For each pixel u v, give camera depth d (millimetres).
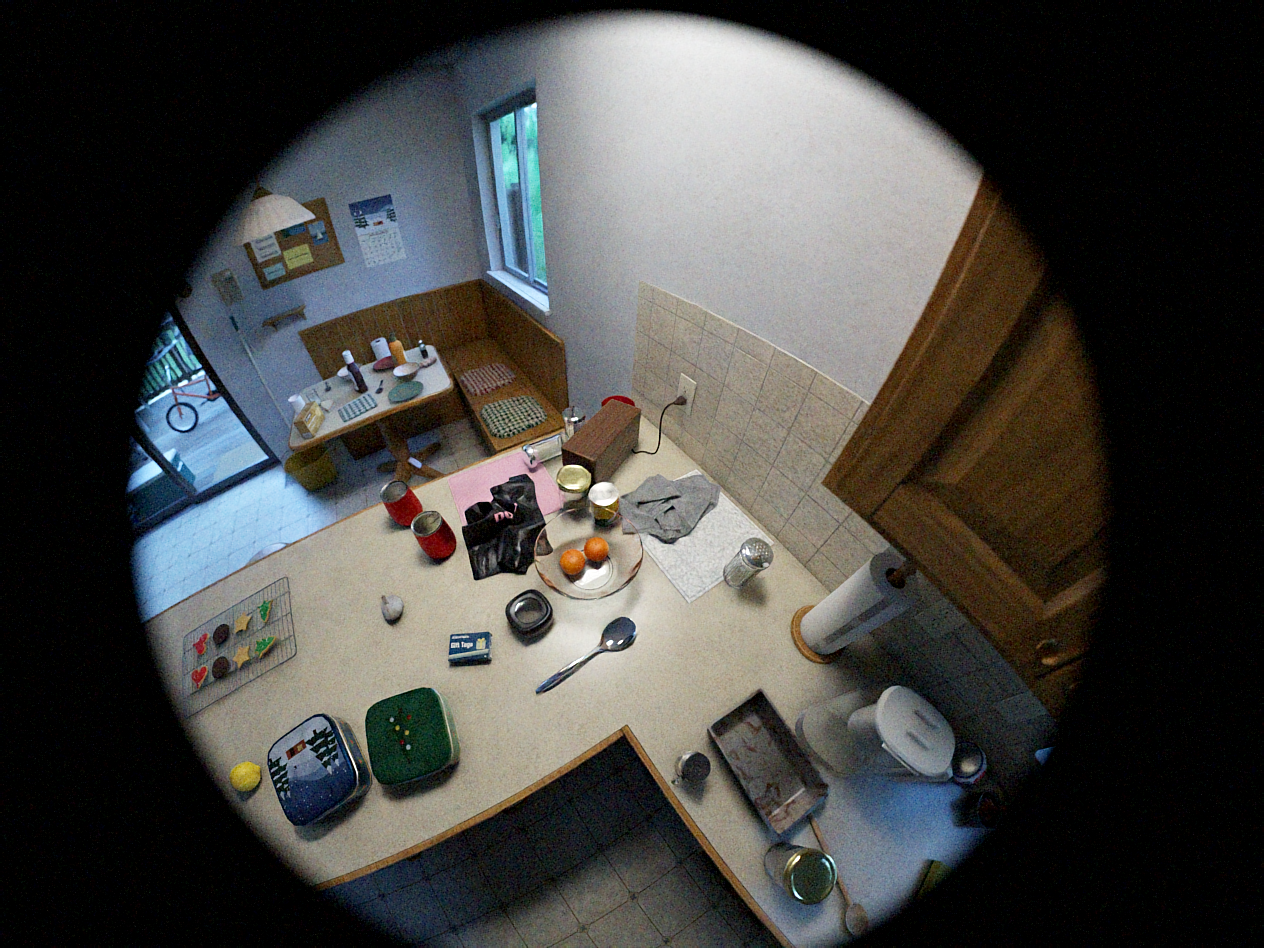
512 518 852
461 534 879
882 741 405
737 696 654
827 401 627
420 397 1583
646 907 894
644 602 786
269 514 1932
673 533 890
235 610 661
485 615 742
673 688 663
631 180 765
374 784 490
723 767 564
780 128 422
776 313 641
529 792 523
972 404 216
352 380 1540
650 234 817
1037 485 186
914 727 385
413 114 1305
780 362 681
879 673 677
